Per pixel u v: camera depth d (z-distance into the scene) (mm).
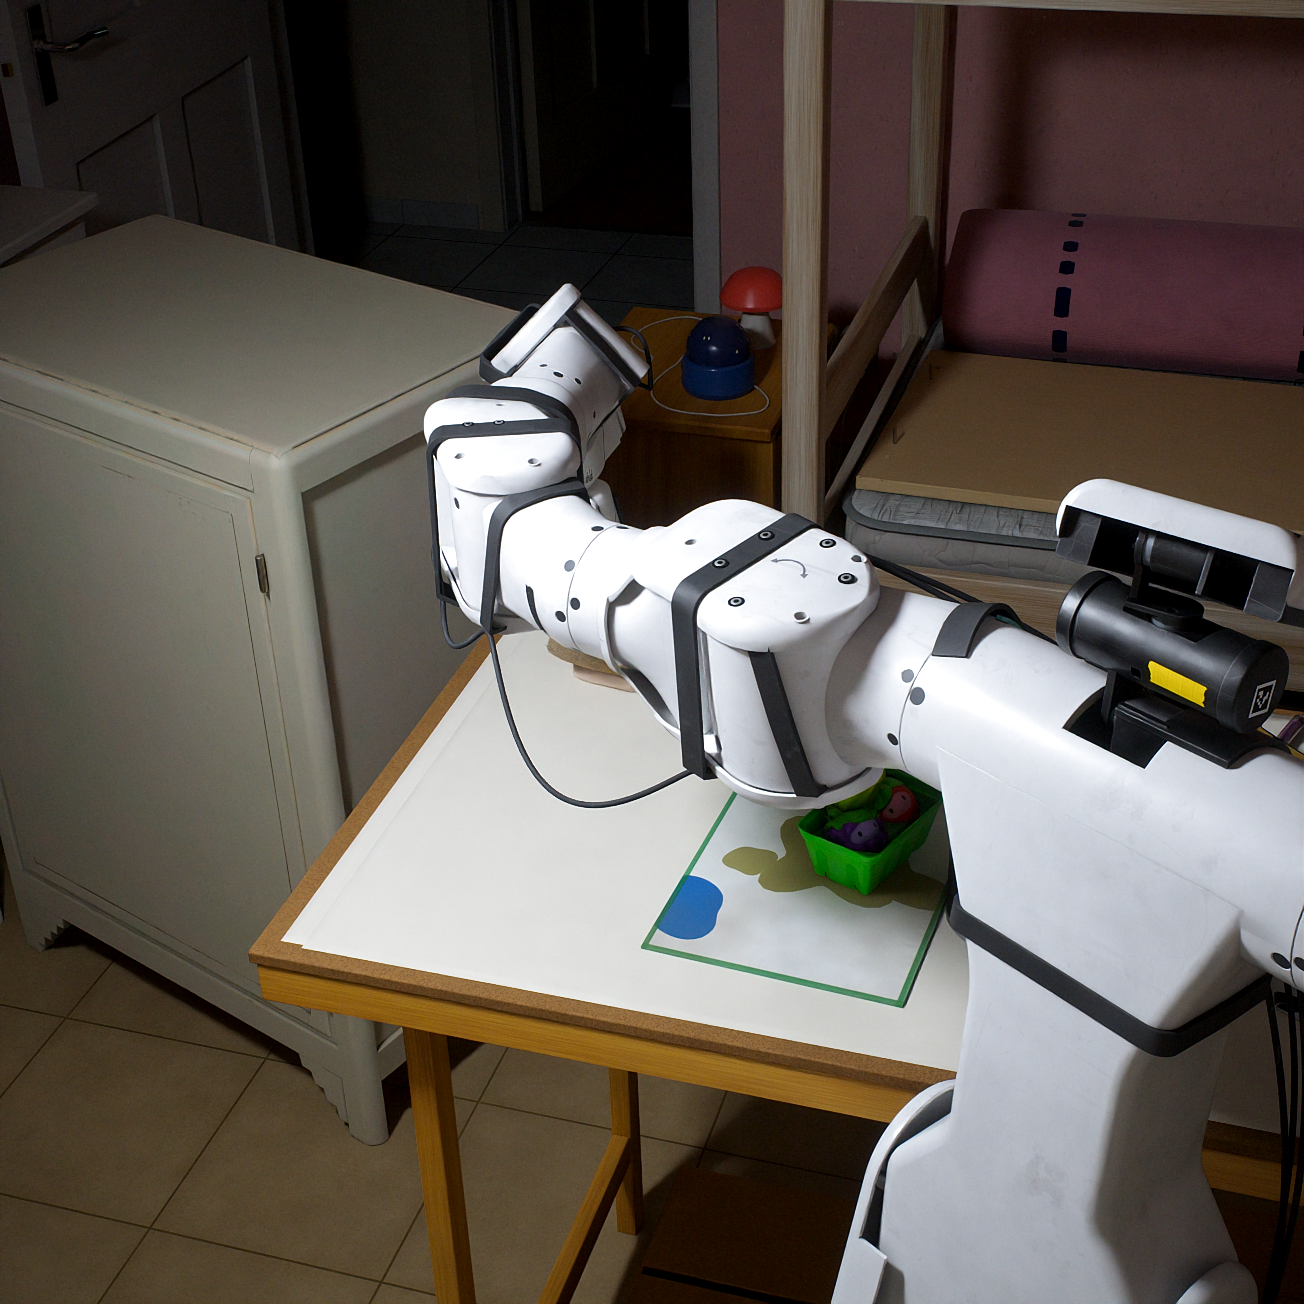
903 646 1099
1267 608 941
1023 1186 1115
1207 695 970
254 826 2301
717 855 1632
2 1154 2476
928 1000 1476
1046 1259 1117
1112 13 3404
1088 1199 1079
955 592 1178
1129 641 998
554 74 5413
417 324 2257
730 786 1180
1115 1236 1089
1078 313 3327
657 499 3145
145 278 2410
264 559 2057
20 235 2865
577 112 5559
